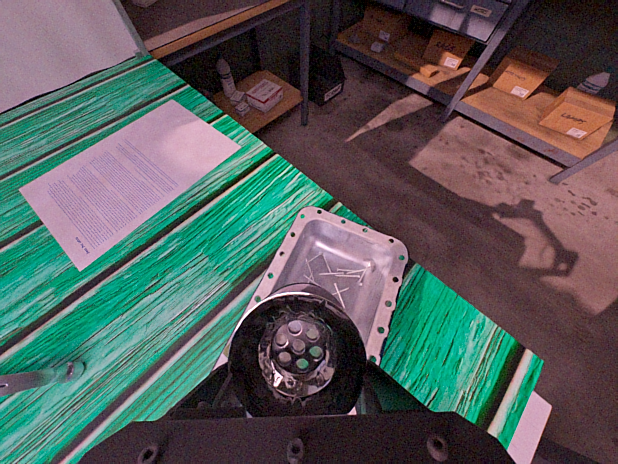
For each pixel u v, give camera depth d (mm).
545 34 1489
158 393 318
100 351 342
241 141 539
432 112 1787
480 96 1573
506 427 300
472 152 1595
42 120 574
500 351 340
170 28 807
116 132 553
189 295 378
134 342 347
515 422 302
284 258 323
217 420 62
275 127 1716
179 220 443
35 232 432
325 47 2021
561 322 1096
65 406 312
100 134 551
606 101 1300
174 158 515
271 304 108
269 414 106
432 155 1584
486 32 1230
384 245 333
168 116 579
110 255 411
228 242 421
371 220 1352
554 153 1375
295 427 60
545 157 1572
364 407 100
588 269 1214
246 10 874
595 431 913
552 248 1268
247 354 110
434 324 357
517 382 322
